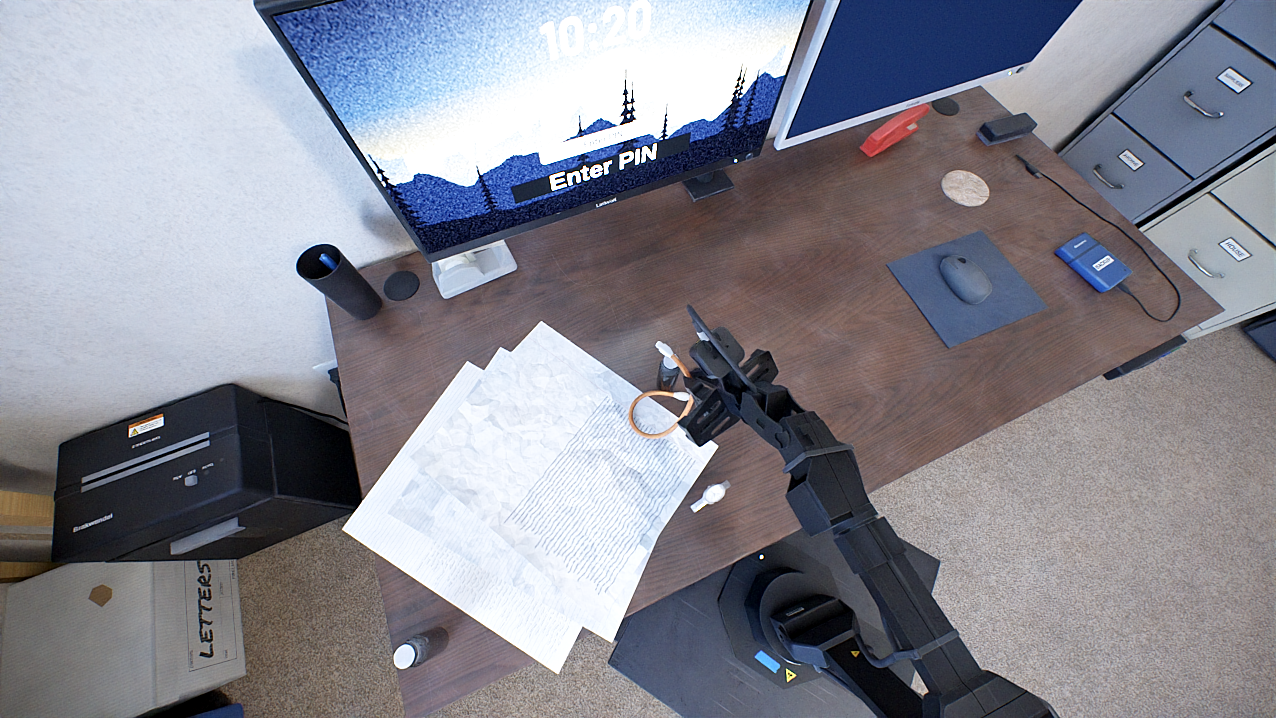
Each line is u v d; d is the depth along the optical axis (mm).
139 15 465
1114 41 1306
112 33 468
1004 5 637
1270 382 1569
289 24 337
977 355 795
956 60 701
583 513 675
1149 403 1530
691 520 676
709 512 681
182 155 592
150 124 548
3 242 590
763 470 708
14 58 453
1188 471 1437
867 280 856
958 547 1334
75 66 477
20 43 446
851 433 734
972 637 1240
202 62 519
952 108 1054
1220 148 1397
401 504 676
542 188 581
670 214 913
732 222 907
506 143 503
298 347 1009
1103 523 1368
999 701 332
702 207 922
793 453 450
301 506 1096
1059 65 1297
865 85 665
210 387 1002
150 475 900
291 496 1029
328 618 1234
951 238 900
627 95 513
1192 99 1413
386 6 352
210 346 899
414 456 699
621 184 635
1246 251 1423
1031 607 1272
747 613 717
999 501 1390
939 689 342
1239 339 1638
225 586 1221
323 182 704
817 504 402
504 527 662
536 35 417
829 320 819
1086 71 1392
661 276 852
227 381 1008
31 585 1025
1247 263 1432
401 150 460
